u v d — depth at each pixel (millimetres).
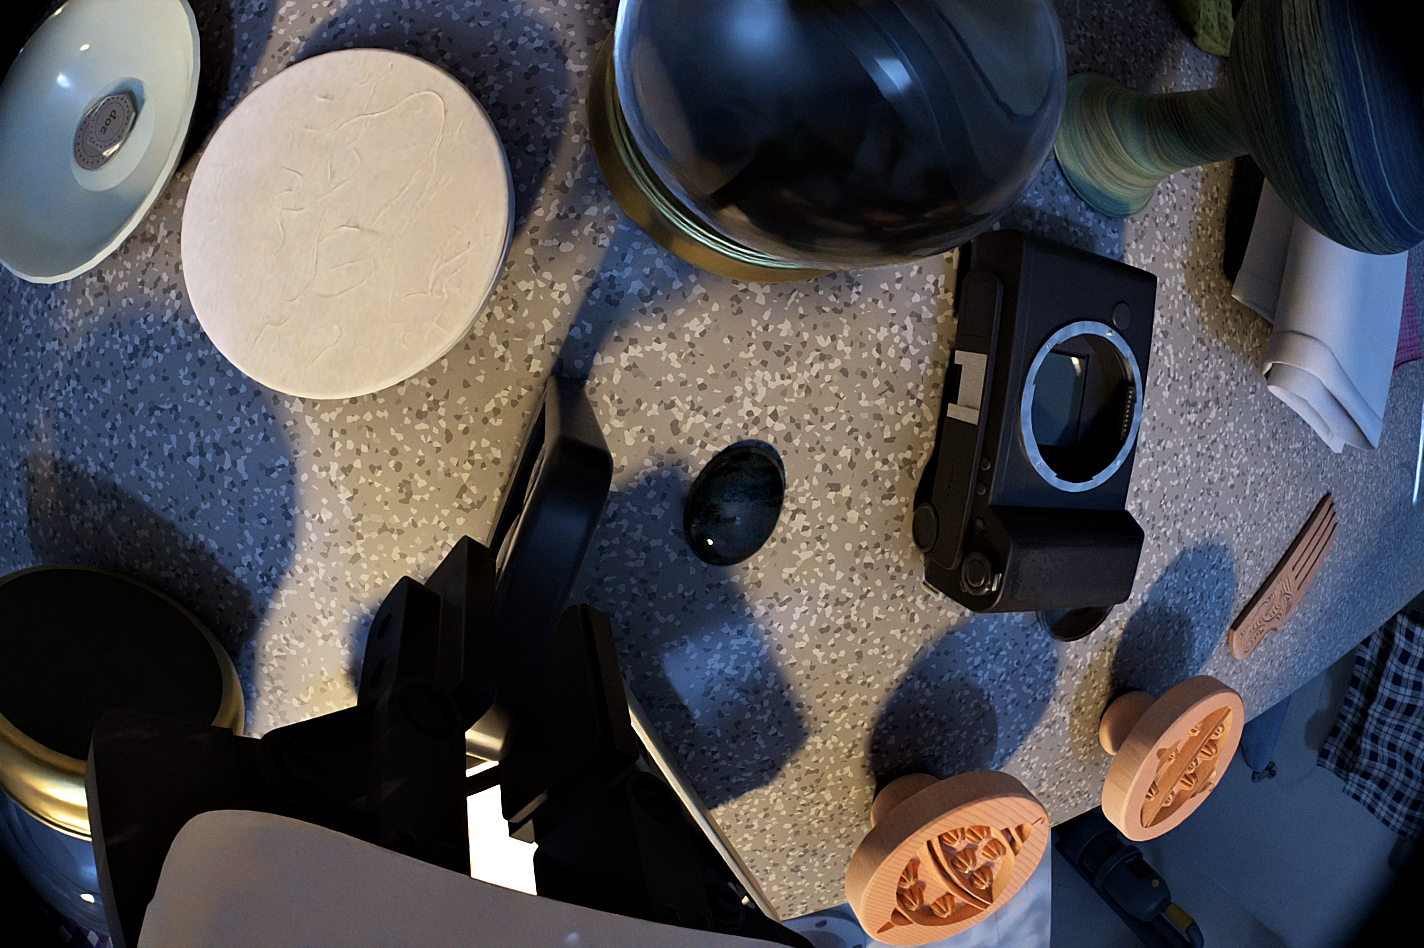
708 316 217
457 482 212
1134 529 211
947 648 263
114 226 154
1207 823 1177
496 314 204
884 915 220
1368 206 109
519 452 210
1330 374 187
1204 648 306
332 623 212
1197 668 308
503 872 198
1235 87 134
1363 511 330
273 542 202
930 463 244
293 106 145
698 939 79
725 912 102
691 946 77
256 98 142
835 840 275
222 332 153
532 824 116
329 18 170
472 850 194
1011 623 268
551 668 134
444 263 163
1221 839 1123
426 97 153
